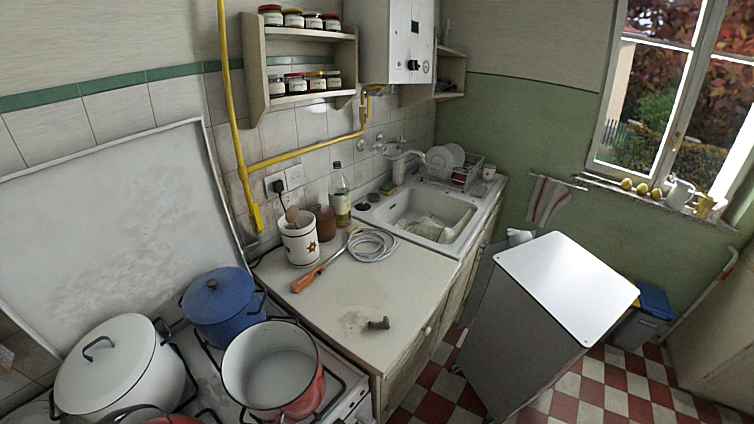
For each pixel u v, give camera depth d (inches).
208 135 23.60
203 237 24.29
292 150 34.10
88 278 14.43
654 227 42.92
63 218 12.38
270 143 30.77
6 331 9.67
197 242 23.77
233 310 19.81
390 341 23.39
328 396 19.50
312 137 36.35
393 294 28.99
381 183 55.07
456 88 57.33
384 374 20.73
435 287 29.91
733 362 24.64
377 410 27.80
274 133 30.78
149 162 18.01
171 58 17.67
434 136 72.06
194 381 18.07
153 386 13.00
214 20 19.45
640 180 44.84
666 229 41.00
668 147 38.05
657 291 43.59
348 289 29.57
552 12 40.38
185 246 22.63
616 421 32.37
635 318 42.93
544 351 25.99
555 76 46.48
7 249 9.14
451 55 55.73
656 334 47.63
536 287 28.11
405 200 55.66
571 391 40.78
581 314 23.53
